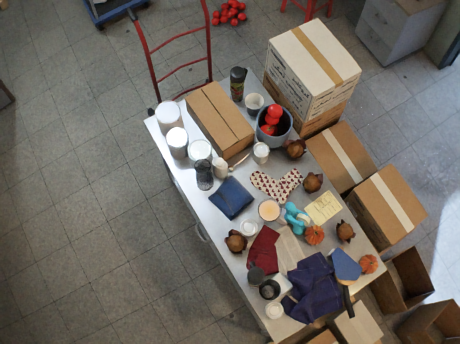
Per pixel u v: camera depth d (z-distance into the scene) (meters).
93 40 3.285
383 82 3.153
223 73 3.162
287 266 1.843
